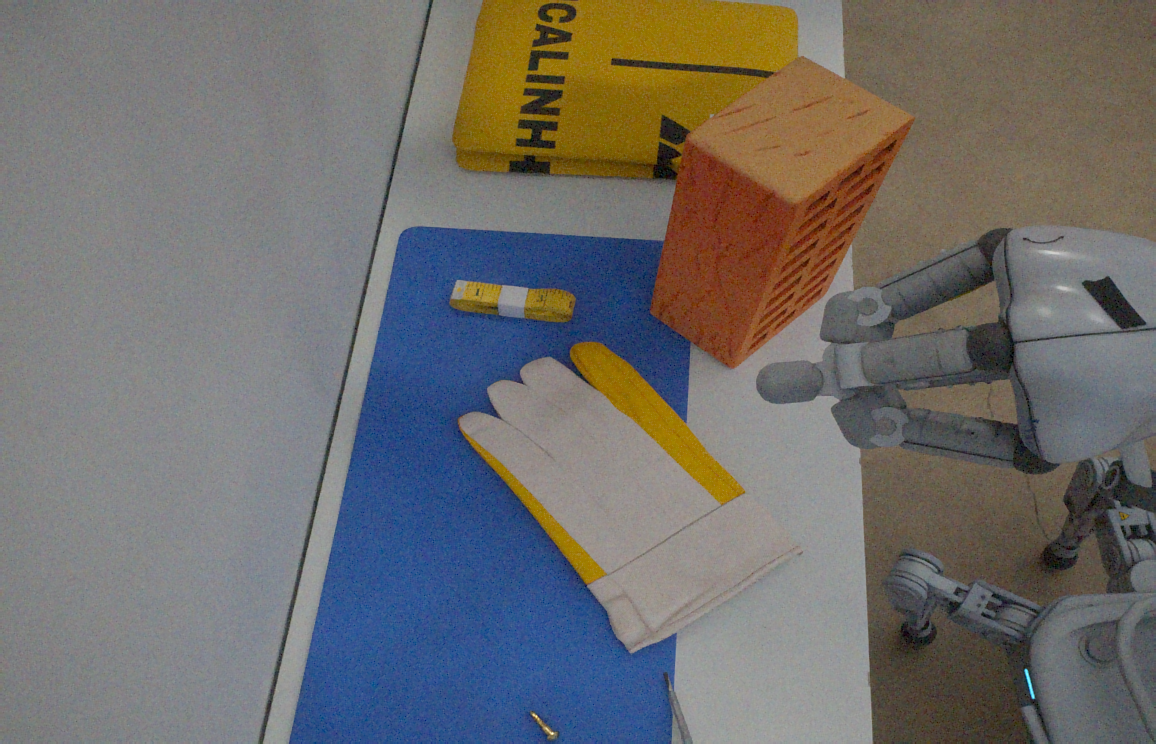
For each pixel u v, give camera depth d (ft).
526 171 3.193
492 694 2.454
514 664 2.489
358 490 2.698
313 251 2.509
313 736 2.402
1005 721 4.974
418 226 3.109
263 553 2.334
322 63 2.448
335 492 2.703
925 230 6.378
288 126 2.246
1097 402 1.126
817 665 2.508
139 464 1.670
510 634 2.523
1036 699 4.131
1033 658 4.172
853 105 2.296
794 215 2.199
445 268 3.038
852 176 2.328
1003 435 1.269
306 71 2.335
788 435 2.804
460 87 3.393
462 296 2.907
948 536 5.421
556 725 2.423
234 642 2.195
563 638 2.521
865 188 2.447
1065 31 7.229
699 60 3.250
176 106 1.689
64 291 1.398
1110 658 4.183
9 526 1.317
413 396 2.833
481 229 3.118
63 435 1.428
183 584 1.894
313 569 2.603
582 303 2.987
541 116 3.135
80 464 1.482
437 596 2.566
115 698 1.659
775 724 2.440
